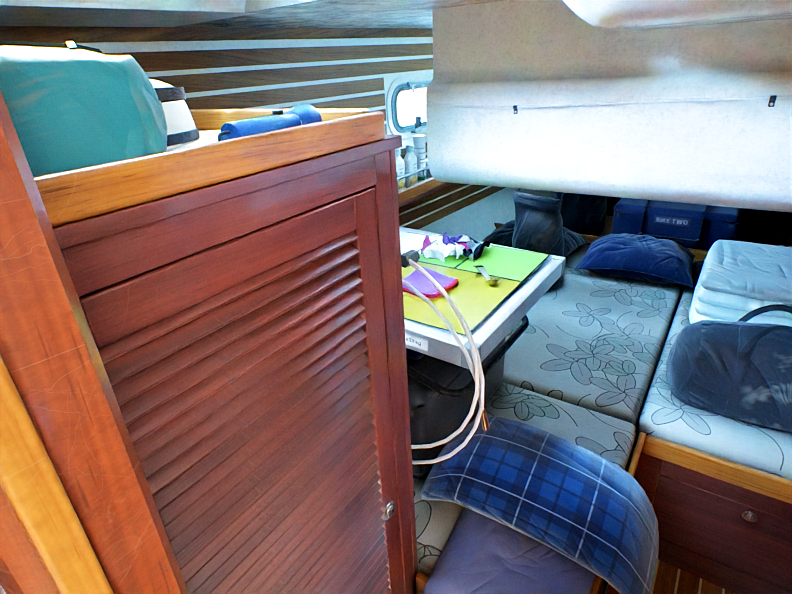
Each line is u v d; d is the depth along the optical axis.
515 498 0.948
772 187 0.984
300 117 0.611
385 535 0.871
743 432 1.272
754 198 1.018
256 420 0.557
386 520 0.859
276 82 1.548
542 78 1.173
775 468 1.191
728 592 1.368
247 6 1.045
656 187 1.111
